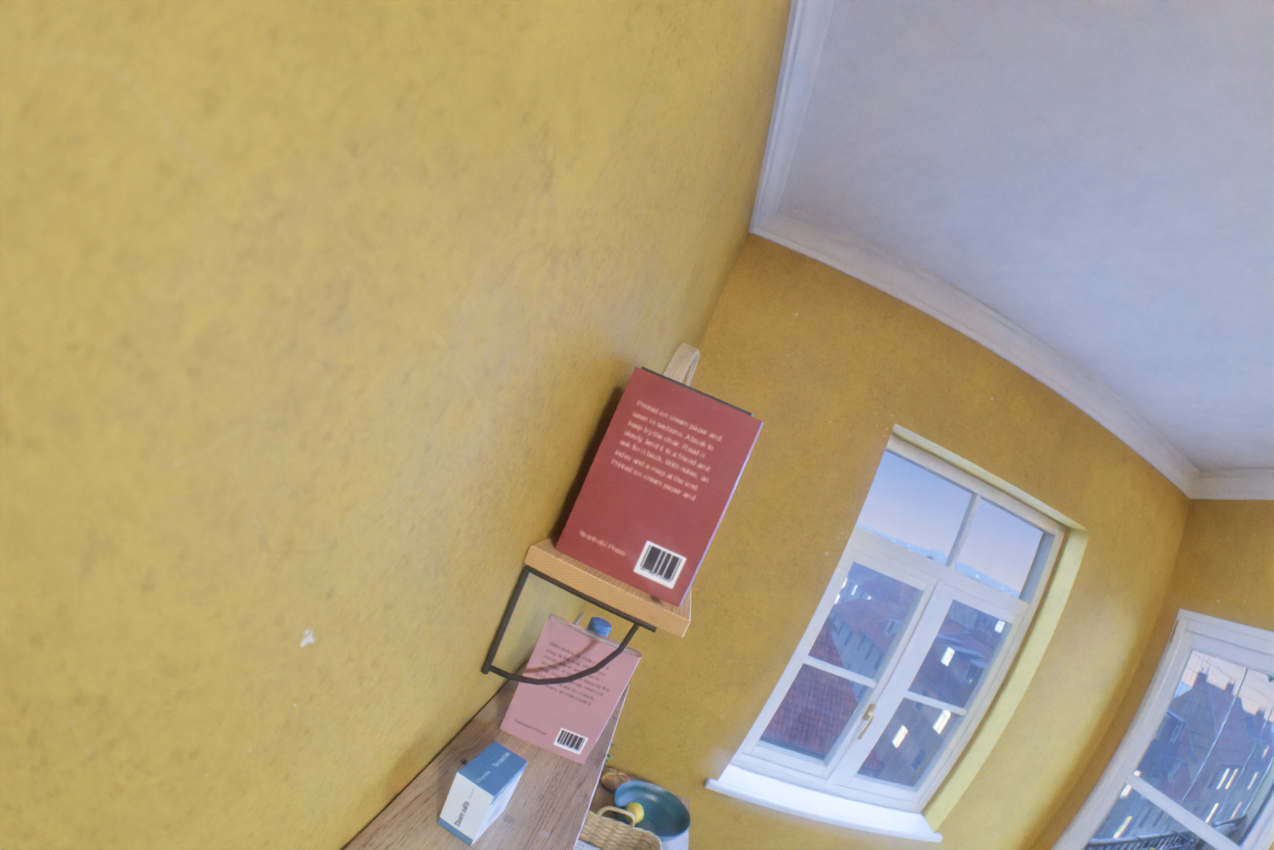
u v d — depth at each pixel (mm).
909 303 1402
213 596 125
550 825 445
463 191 181
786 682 1515
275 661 168
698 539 541
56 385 53
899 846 1247
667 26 265
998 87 575
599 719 596
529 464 424
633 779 1390
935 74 643
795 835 1312
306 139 100
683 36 297
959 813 1227
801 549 1402
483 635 497
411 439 228
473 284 224
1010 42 464
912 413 1386
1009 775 1211
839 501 1398
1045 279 992
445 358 229
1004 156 726
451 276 204
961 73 602
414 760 412
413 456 236
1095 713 1169
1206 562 956
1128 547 1217
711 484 544
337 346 154
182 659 111
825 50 723
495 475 357
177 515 103
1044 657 1245
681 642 1424
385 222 149
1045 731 1207
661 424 555
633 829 993
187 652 113
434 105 139
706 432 548
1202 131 276
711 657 1409
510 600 540
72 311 53
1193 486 1139
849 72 762
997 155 738
